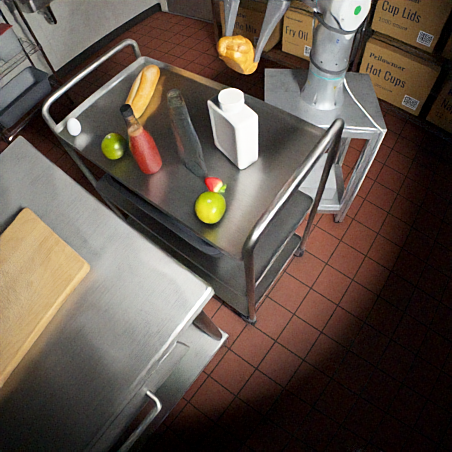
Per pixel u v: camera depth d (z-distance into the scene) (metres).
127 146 0.844
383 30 1.409
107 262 0.586
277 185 0.747
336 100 1.002
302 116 1.009
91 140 0.870
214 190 0.726
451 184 1.652
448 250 1.470
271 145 0.806
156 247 0.595
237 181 0.760
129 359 0.499
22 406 0.461
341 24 0.729
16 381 0.483
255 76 2.180
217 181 0.723
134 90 0.887
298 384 1.253
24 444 0.429
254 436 1.164
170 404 1.058
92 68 0.878
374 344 1.300
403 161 1.748
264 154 0.793
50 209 0.656
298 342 1.338
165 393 1.078
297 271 1.491
